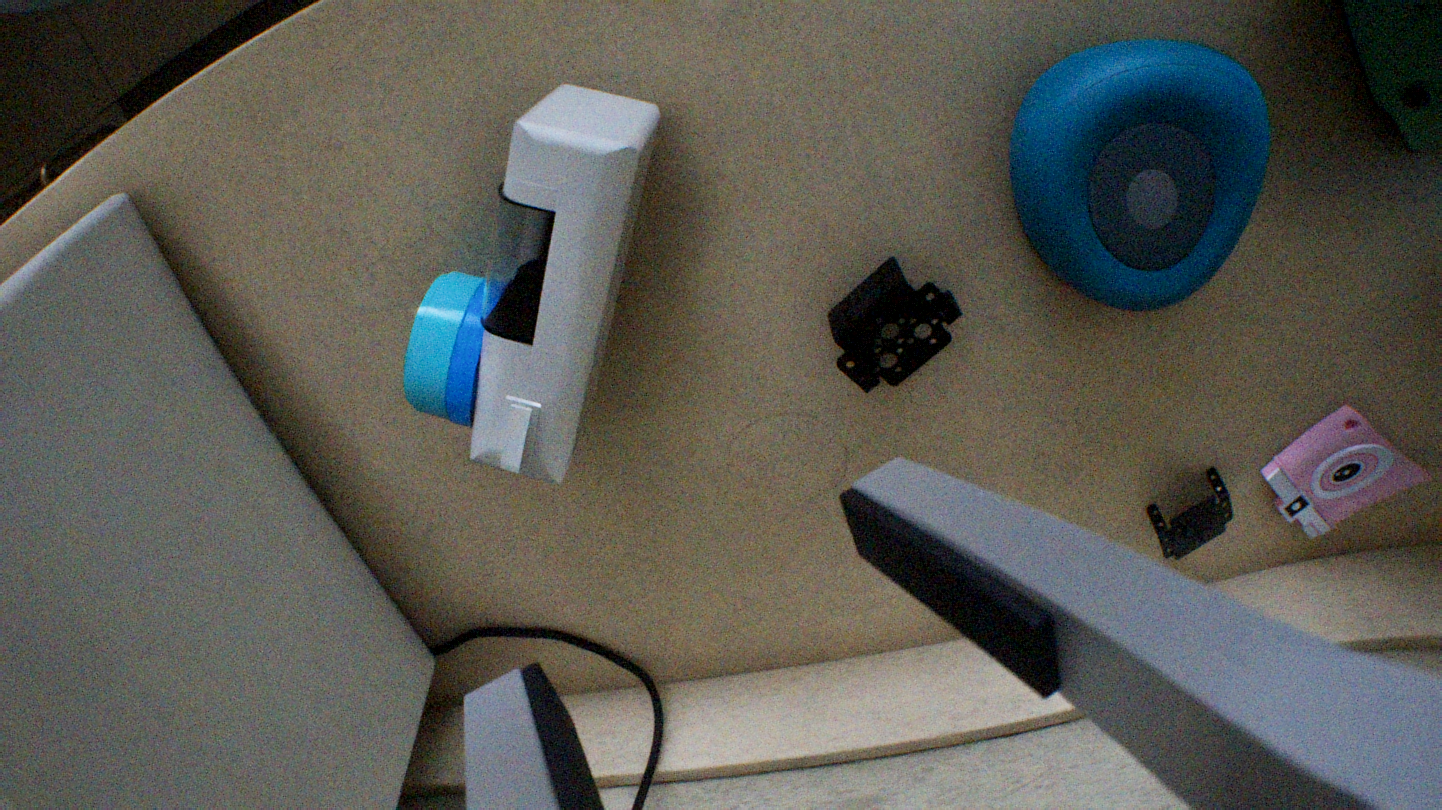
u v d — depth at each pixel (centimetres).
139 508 31.7
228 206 33.4
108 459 30.1
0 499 24.0
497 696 7.7
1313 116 23.7
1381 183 25.1
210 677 34.2
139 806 28.2
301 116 30.2
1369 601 36.7
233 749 34.7
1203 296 29.9
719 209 32.0
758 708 51.1
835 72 27.0
